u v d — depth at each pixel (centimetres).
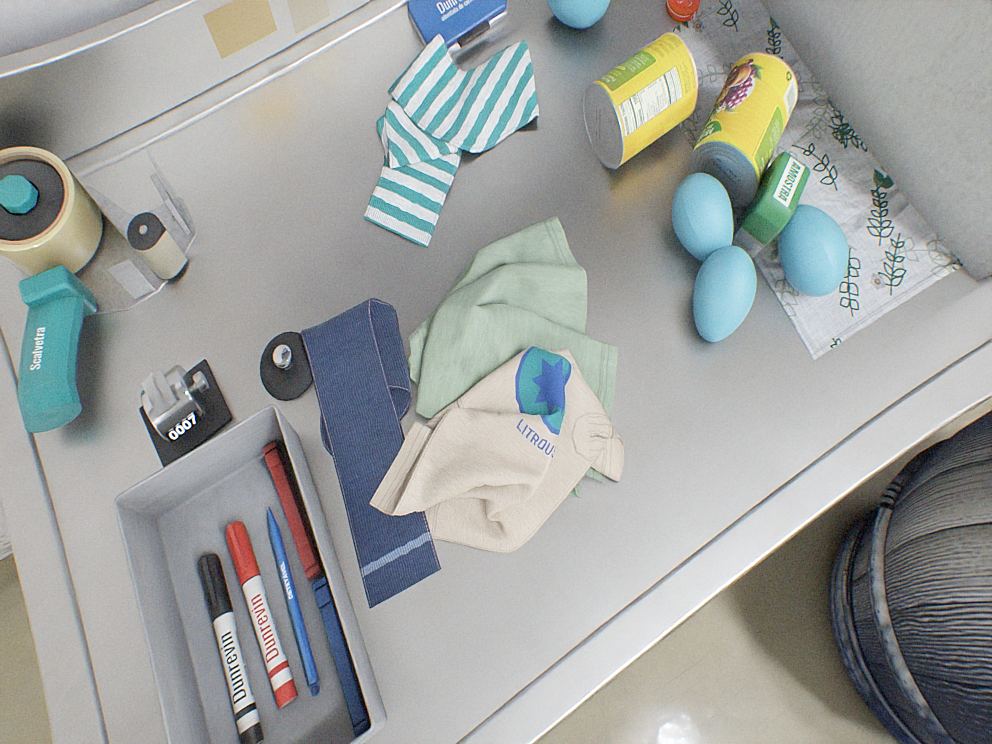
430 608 60.6
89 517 63.0
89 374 66.9
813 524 142.5
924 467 110.7
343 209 72.1
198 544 62.0
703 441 64.9
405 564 61.3
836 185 72.6
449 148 72.7
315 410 65.8
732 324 64.5
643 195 72.5
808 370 66.9
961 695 98.1
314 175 73.3
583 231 71.3
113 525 62.8
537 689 58.3
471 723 58.0
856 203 72.0
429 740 57.6
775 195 63.7
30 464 64.0
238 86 76.0
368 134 74.8
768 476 64.0
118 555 62.0
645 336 68.0
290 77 76.8
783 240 66.4
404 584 60.9
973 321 68.3
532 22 79.0
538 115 74.3
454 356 65.1
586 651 59.2
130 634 60.2
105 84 69.3
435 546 62.1
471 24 76.7
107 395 66.3
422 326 67.1
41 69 65.7
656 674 134.3
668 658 135.1
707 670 134.5
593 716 132.1
